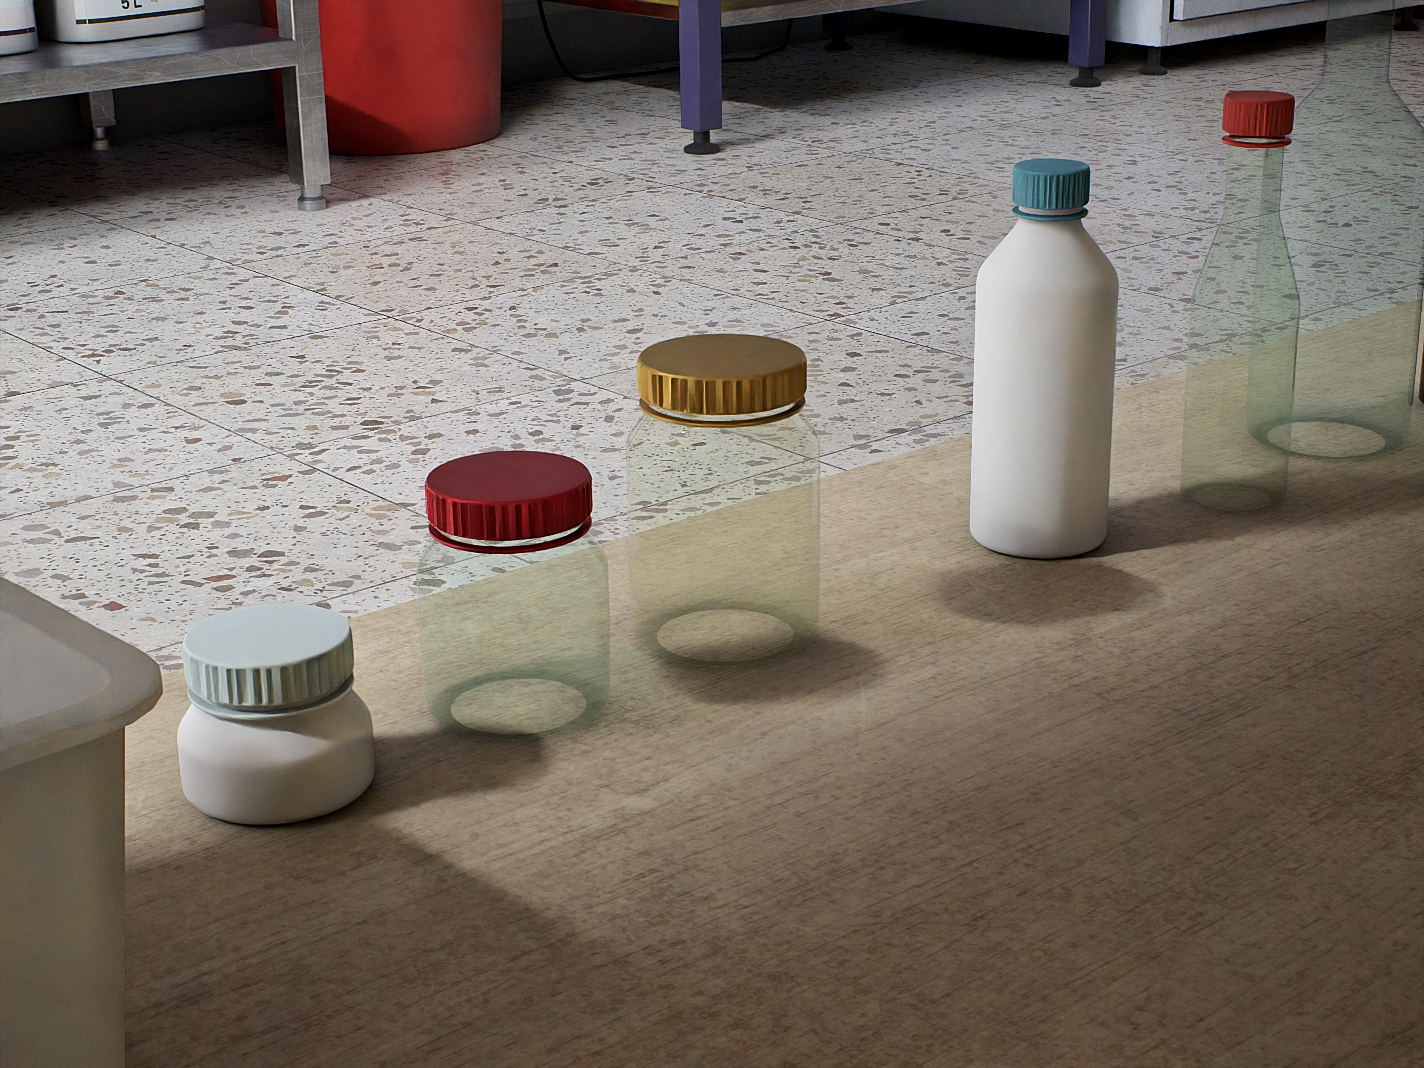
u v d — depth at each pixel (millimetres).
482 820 795
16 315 2260
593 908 737
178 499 1733
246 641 795
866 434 1861
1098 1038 662
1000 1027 668
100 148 3086
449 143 3045
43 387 2021
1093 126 3152
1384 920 723
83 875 488
